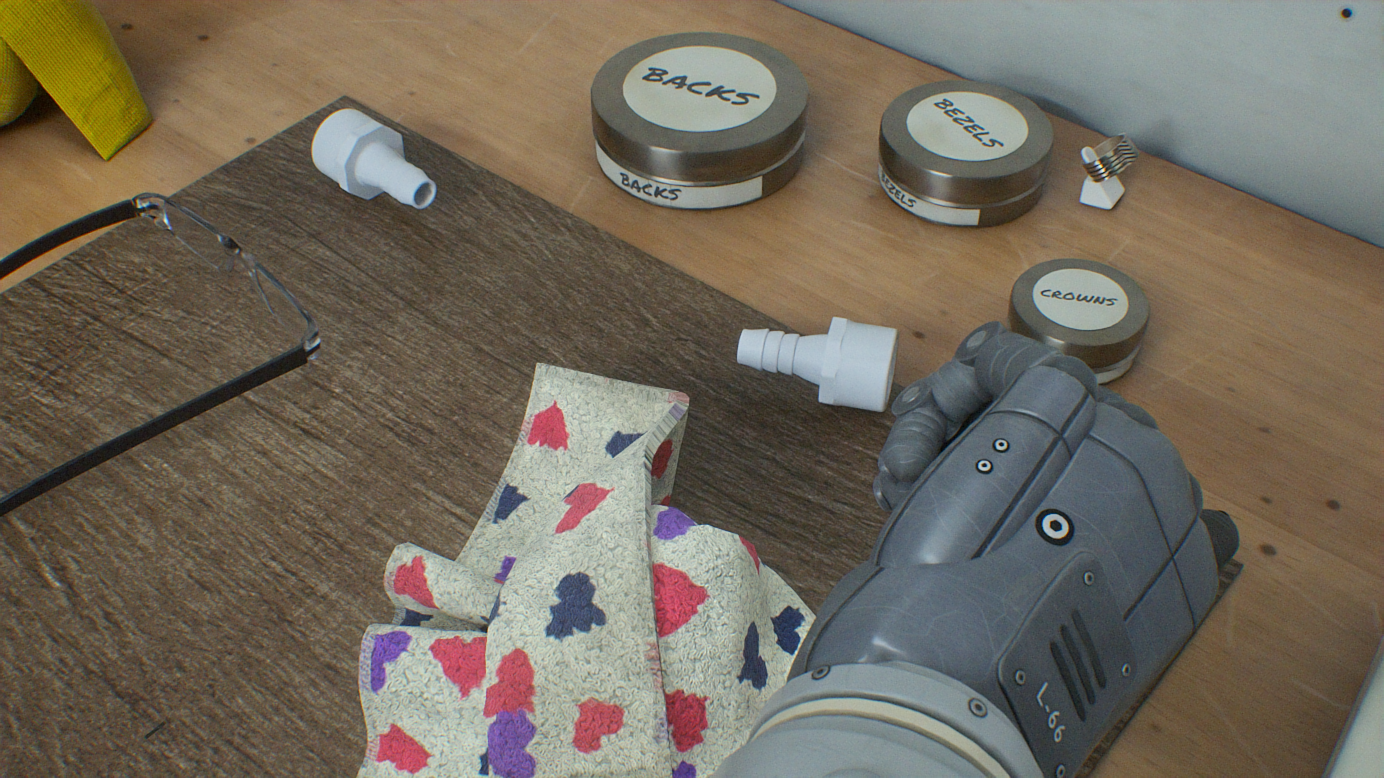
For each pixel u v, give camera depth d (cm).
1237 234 62.4
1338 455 53.8
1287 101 62.1
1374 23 58.1
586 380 52.1
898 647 30.5
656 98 64.0
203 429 54.8
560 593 43.6
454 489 52.7
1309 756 45.3
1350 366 56.9
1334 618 48.8
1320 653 47.9
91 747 45.6
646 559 43.4
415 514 51.9
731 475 53.1
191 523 51.7
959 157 61.7
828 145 66.8
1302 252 61.5
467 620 46.6
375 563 50.4
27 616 49.0
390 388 56.2
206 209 63.7
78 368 57.0
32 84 66.7
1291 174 63.7
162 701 46.7
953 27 70.6
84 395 56.0
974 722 29.1
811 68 71.1
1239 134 64.3
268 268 61.0
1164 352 57.5
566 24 73.9
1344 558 50.5
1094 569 33.0
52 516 51.9
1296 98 61.8
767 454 53.8
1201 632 48.5
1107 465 34.0
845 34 73.1
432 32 73.4
